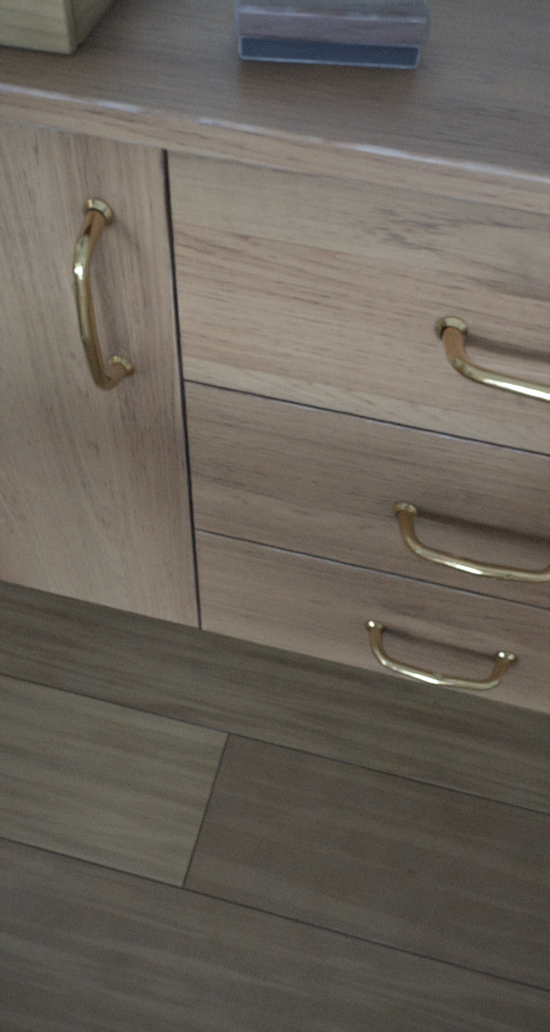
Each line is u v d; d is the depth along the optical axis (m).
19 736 1.045
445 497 0.651
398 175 0.444
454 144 0.440
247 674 1.108
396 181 0.447
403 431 0.607
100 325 0.599
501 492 0.632
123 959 0.901
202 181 0.489
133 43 0.495
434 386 0.567
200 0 0.534
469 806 1.015
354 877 0.960
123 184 0.504
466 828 0.999
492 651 0.807
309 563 0.767
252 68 0.482
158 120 0.453
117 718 1.064
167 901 0.937
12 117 0.473
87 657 1.114
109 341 0.609
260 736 1.057
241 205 0.495
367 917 0.935
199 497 0.730
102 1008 0.873
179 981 0.891
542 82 0.485
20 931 0.913
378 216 0.479
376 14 0.465
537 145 0.443
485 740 1.066
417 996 0.891
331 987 0.893
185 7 0.527
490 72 0.490
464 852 0.982
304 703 1.087
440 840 0.989
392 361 0.559
